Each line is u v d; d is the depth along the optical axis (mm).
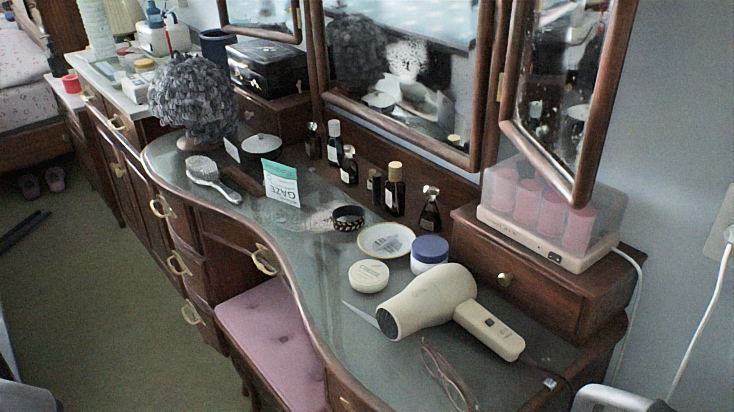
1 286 2116
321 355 821
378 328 847
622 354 877
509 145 984
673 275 820
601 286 767
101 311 1986
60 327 1922
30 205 2613
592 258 788
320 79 1306
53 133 2554
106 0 2030
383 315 792
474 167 996
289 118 1365
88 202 2625
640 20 723
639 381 945
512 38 801
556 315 825
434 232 1073
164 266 1931
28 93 2436
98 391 1686
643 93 755
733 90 666
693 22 673
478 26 858
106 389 1691
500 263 883
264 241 1070
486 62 883
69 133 2495
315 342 839
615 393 657
